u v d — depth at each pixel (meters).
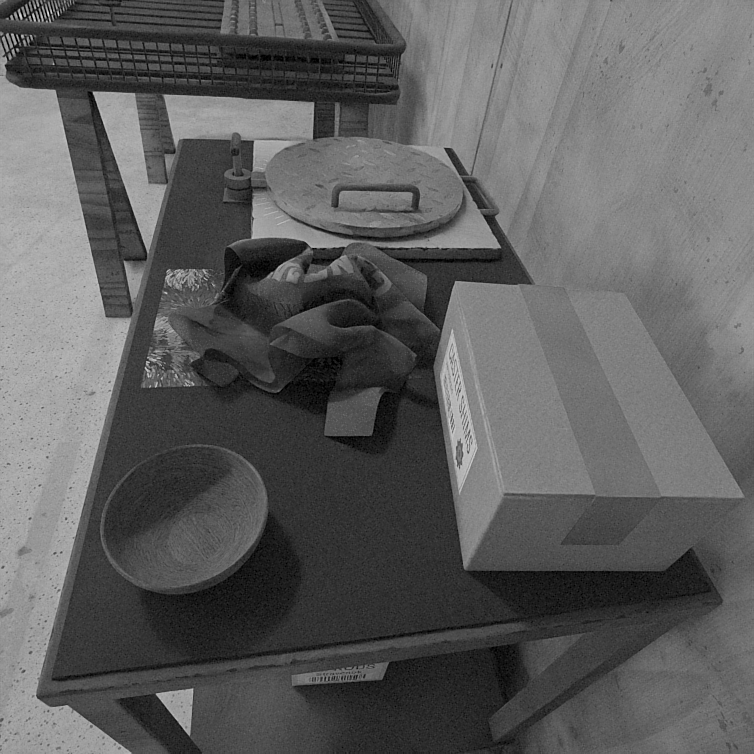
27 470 1.310
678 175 0.551
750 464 0.480
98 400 1.488
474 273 0.741
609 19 0.650
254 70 1.372
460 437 0.459
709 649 0.535
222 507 0.436
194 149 0.931
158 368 0.554
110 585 0.394
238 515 0.428
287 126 3.013
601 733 0.732
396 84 1.406
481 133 1.074
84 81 1.245
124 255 1.937
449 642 0.396
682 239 0.550
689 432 0.402
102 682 0.353
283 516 0.450
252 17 1.488
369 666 0.856
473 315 0.476
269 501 0.458
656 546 0.411
